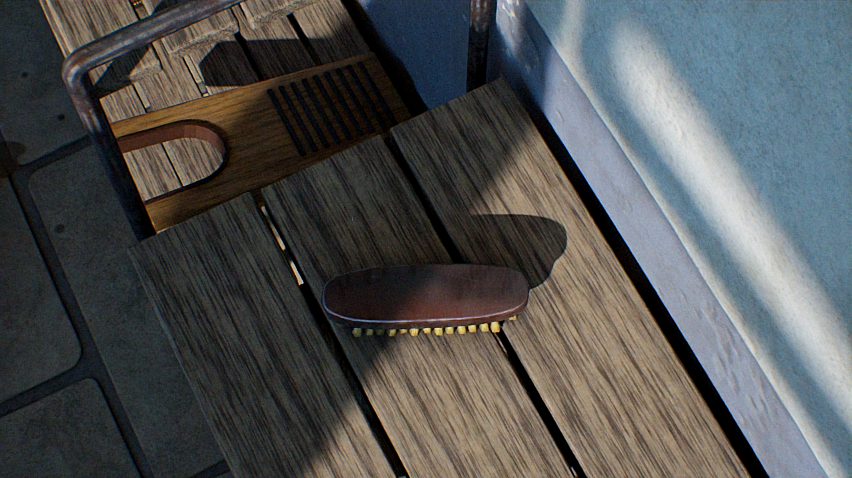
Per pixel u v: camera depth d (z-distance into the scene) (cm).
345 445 106.6
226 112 150.4
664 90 92.8
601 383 108.6
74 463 151.8
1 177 165.7
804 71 73.8
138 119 147.5
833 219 78.1
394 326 107.9
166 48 103.4
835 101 72.1
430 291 107.6
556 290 111.7
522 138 117.1
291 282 111.9
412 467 105.9
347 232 113.7
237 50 161.1
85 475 151.3
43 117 169.0
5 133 168.1
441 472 105.7
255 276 112.1
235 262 112.6
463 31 130.7
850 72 69.3
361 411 107.7
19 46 173.1
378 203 114.7
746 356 100.2
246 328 110.4
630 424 107.2
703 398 108.2
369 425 107.3
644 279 114.2
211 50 161.1
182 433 153.3
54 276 161.2
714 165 90.5
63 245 162.3
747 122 83.1
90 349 157.6
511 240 113.4
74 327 158.7
